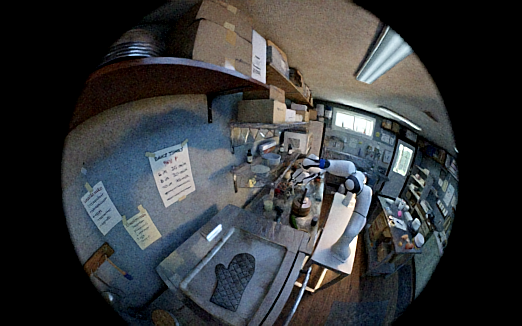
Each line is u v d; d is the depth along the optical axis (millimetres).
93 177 138
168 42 159
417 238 432
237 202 1127
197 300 271
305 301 942
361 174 620
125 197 291
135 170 327
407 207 943
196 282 352
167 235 510
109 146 194
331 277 1191
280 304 299
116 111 176
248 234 614
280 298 324
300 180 1131
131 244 297
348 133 2607
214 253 504
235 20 164
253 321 226
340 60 512
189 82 280
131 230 310
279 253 524
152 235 418
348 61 475
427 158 1018
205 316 216
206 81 311
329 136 2917
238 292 328
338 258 729
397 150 1900
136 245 324
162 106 357
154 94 274
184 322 238
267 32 364
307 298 978
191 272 376
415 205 1236
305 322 645
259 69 409
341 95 1578
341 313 601
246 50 284
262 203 1441
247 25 210
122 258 223
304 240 590
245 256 484
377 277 857
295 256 505
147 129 335
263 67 427
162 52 104
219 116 678
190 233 672
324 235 975
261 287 370
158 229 457
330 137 2914
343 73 726
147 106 295
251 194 1352
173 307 312
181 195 575
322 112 2558
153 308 220
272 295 336
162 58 103
